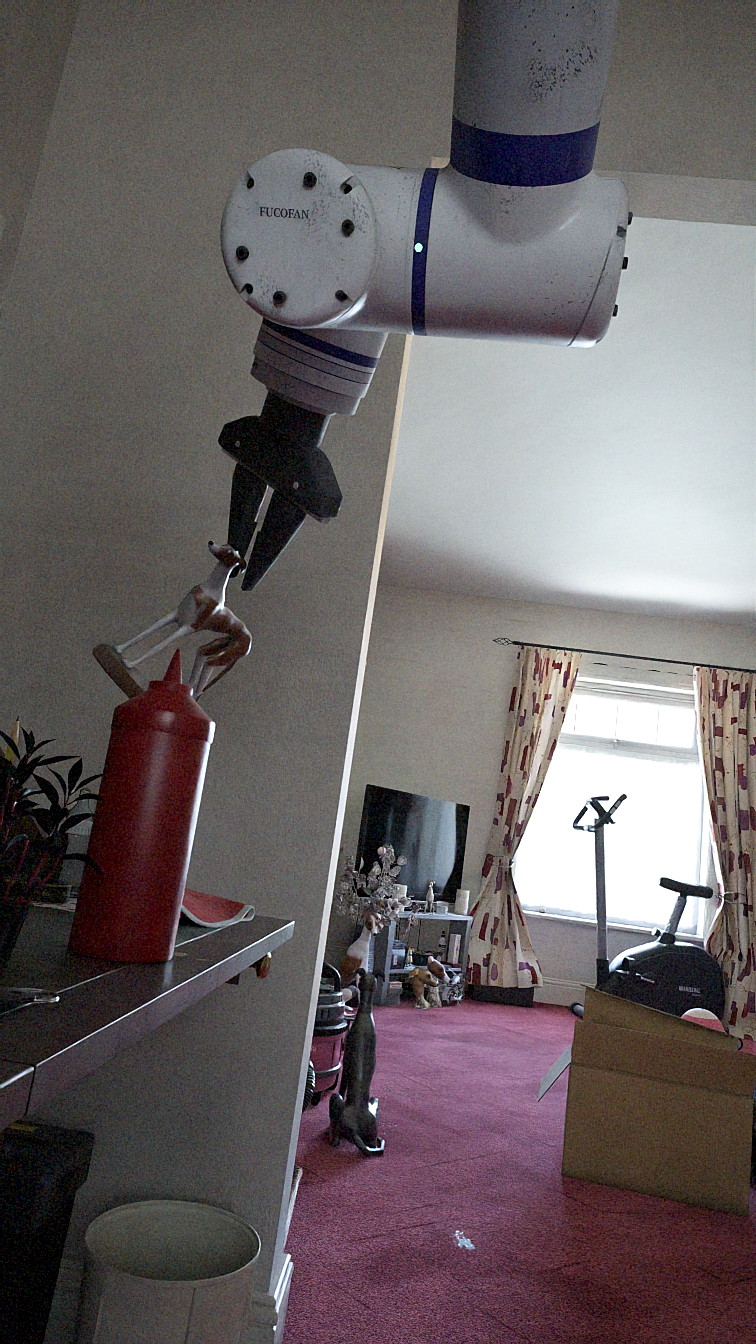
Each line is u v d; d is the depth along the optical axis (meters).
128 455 1.625
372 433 1.609
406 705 5.972
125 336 1.678
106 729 1.516
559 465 3.970
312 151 0.507
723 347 2.943
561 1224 2.122
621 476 3.993
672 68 1.744
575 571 5.344
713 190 1.717
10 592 1.579
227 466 1.610
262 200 0.515
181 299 1.689
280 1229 1.376
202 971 0.633
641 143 1.711
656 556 4.913
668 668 5.936
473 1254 1.896
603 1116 2.469
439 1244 1.922
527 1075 3.574
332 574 1.555
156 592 1.565
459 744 5.898
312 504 0.714
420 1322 1.594
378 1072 3.296
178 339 1.671
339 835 1.546
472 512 4.651
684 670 5.928
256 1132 1.367
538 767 5.708
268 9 1.825
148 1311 1.078
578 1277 1.857
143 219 1.732
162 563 1.576
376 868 4.611
